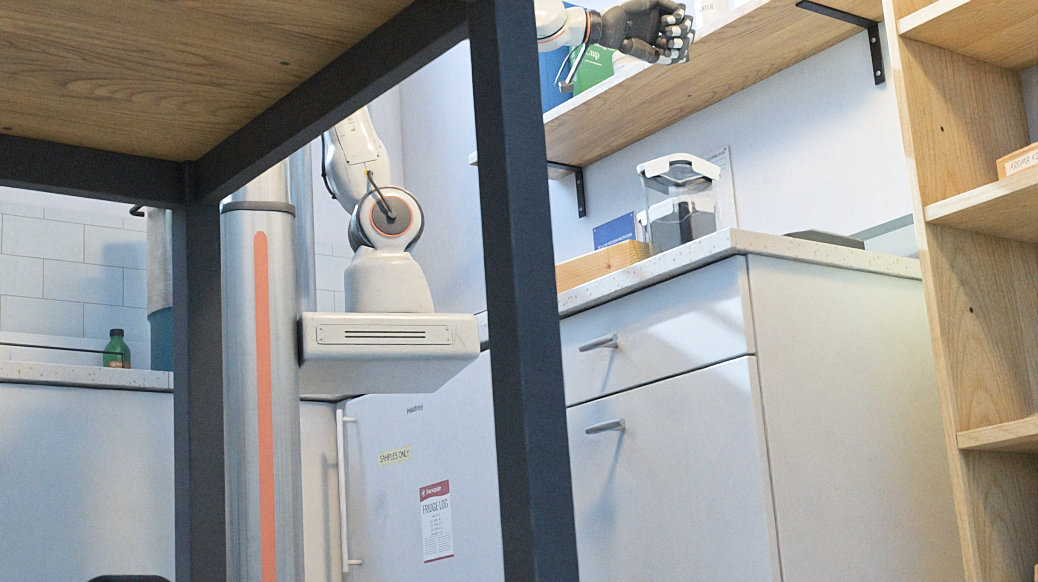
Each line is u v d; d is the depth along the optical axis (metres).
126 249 3.674
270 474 2.225
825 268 2.404
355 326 2.330
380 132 4.201
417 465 2.919
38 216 3.557
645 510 2.399
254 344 2.270
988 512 2.227
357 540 3.075
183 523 1.676
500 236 1.230
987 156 2.463
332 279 4.017
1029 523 2.282
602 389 2.517
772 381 2.261
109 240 3.652
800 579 2.192
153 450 2.962
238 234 2.311
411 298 2.414
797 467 2.248
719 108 3.220
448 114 4.098
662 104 3.211
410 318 2.364
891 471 2.378
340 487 3.067
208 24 1.424
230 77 1.549
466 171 3.997
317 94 1.543
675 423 2.362
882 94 2.855
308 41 1.477
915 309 2.521
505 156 1.236
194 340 1.721
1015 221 2.342
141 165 1.749
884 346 2.446
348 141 2.493
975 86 2.493
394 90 4.320
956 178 2.393
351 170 2.475
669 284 2.406
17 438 2.804
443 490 2.836
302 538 2.233
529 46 1.281
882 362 2.433
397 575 2.938
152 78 1.538
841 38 2.934
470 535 2.750
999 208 2.265
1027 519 2.282
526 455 1.172
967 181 2.410
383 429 3.035
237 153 1.686
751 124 3.136
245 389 2.248
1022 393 2.356
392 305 2.398
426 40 1.378
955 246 2.345
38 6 1.363
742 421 2.243
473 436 2.774
